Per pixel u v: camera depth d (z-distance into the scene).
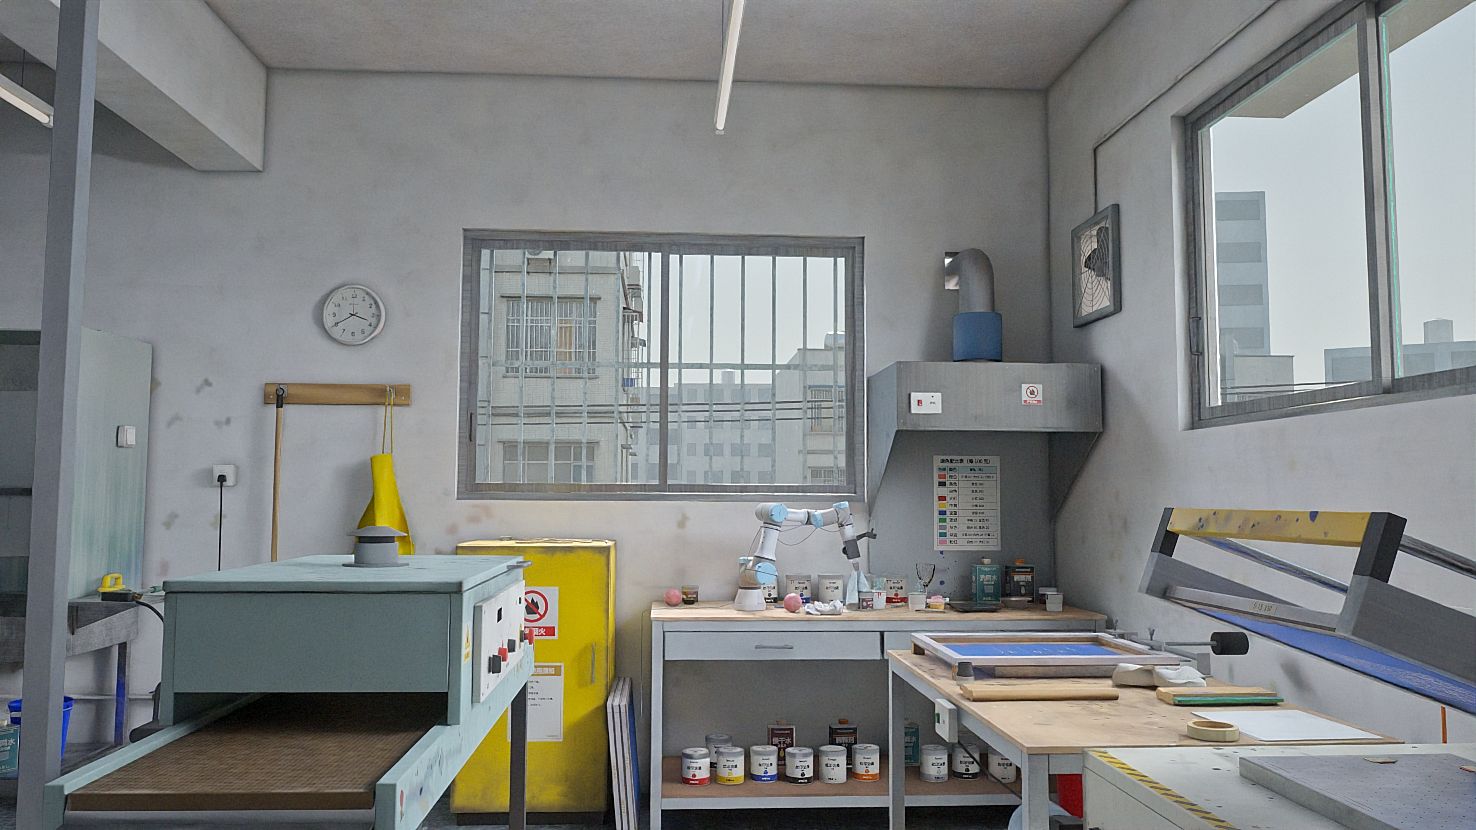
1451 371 2.512
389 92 4.794
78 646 4.059
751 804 4.037
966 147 4.939
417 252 4.748
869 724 4.716
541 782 4.127
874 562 4.758
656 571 4.709
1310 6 2.926
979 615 4.162
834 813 4.347
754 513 4.754
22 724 1.558
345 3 4.130
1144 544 3.919
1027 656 2.819
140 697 4.488
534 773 4.128
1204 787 1.650
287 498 4.635
